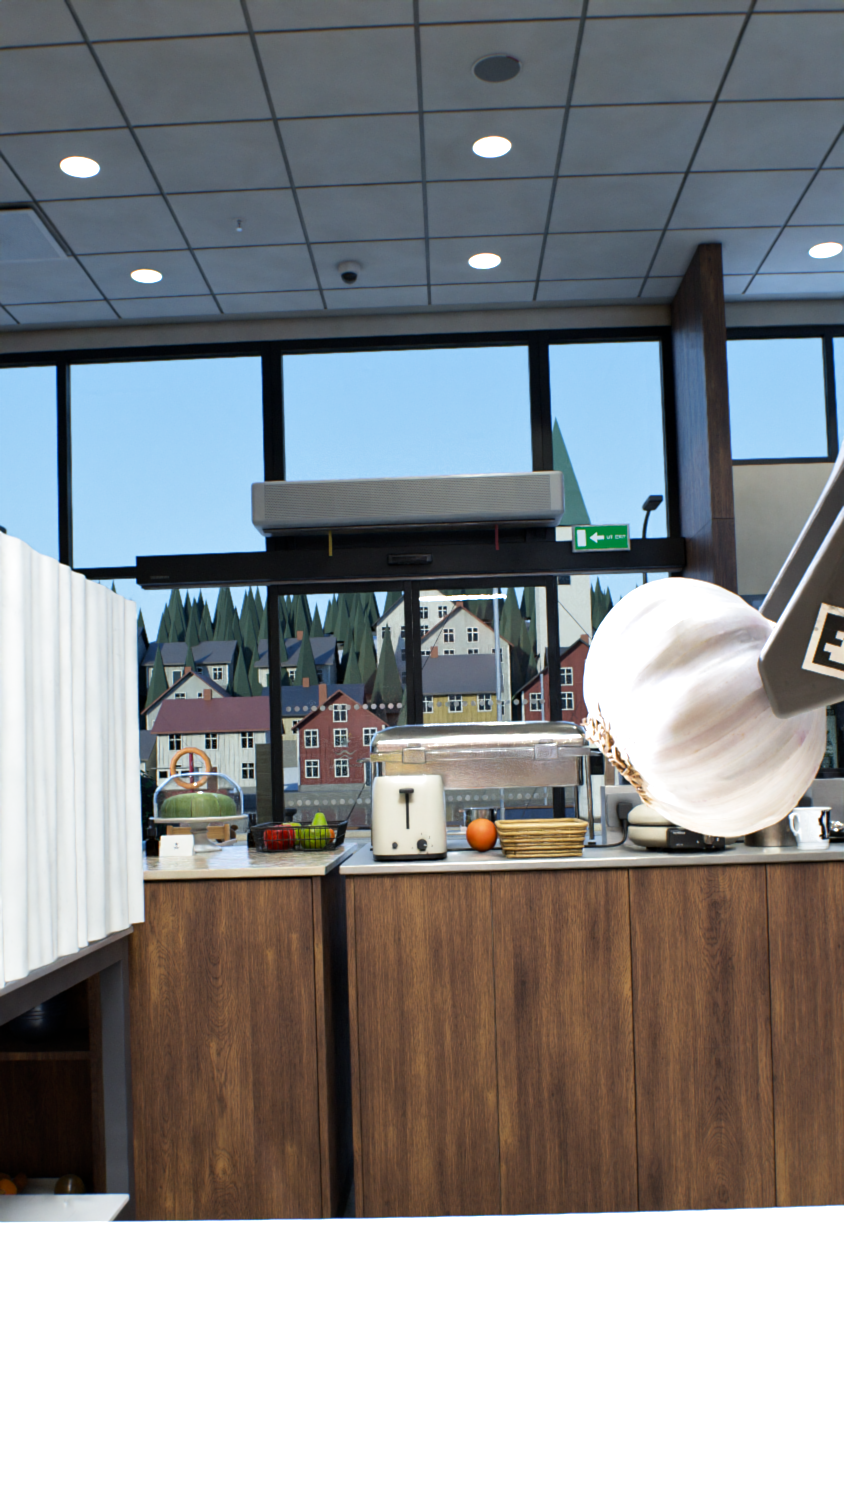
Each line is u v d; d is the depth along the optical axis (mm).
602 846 2968
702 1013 2612
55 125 4956
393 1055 2627
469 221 5984
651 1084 2610
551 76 4723
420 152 5296
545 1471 287
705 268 6297
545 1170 2611
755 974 2611
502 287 6825
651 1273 402
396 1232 446
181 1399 327
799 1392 320
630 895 2623
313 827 3153
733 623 236
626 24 4391
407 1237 441
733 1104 2604
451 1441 302
